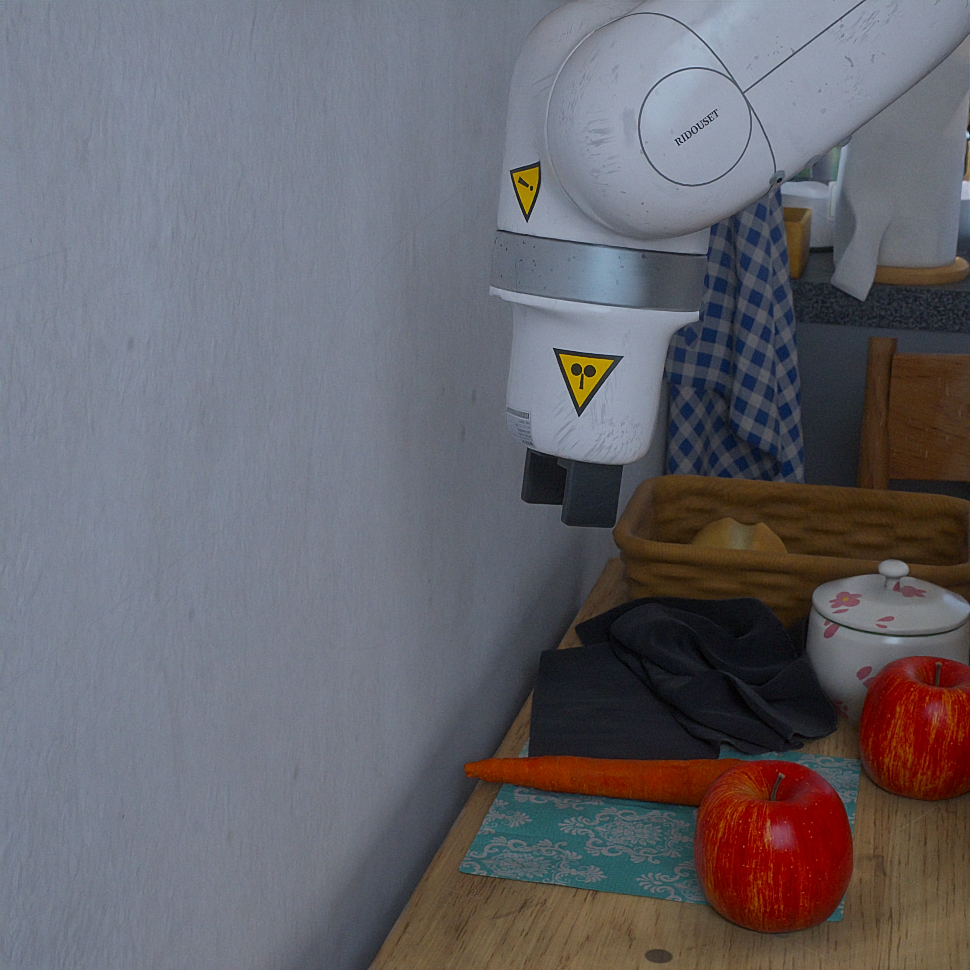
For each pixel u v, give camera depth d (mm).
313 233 778
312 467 802
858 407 1916
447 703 1065
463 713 1105
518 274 683
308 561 808
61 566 580
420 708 1009
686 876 957
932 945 899
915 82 648
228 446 706
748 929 910
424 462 975
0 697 549
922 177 1867
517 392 705
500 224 695
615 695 1173
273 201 730
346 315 829
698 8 617
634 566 1258
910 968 879
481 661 1138
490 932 904
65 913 604
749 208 1711
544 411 690
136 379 621
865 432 1656
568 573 1385
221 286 686
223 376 695
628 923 914
